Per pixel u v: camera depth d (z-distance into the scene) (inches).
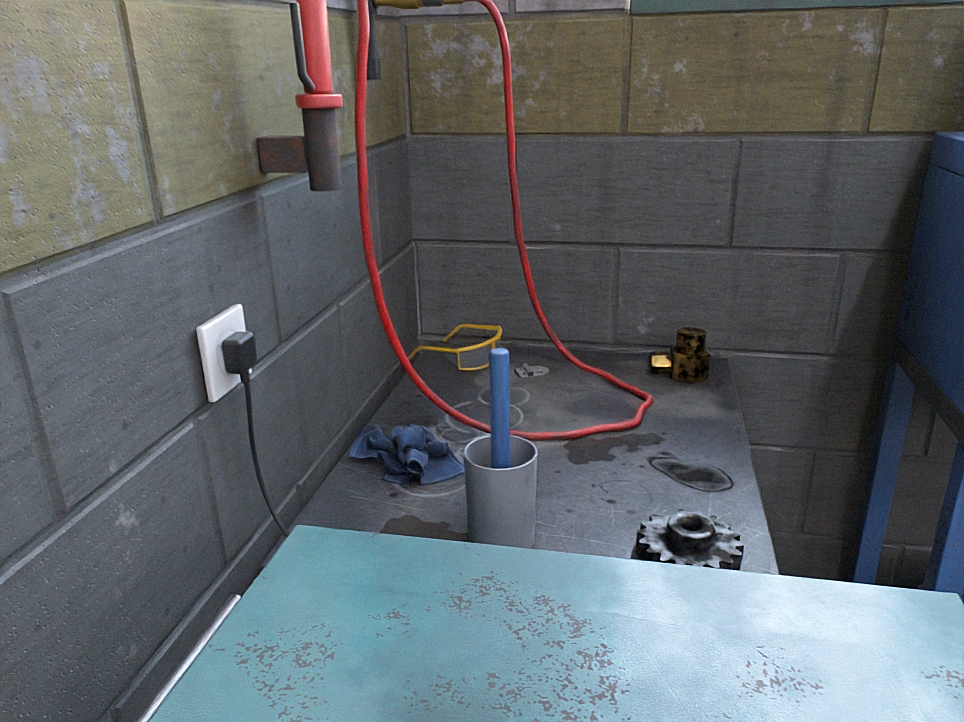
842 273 54.72
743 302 56.80
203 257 31.53
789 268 55.21
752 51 50.47
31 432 23.27
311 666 22.20
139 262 27.55
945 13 47.56
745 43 50.37
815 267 54.82
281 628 23.70
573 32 52.17
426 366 57.00
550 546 35.99
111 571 27.02
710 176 53.89
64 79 23.62
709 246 55.85
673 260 56.67
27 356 22.75
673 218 55.49
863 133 51.10
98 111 25.13
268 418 37.93
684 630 23.24
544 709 20.57
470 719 20.32
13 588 22.75
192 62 30.01
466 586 25.36
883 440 56.02
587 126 54.31
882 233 53.07
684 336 52.44
